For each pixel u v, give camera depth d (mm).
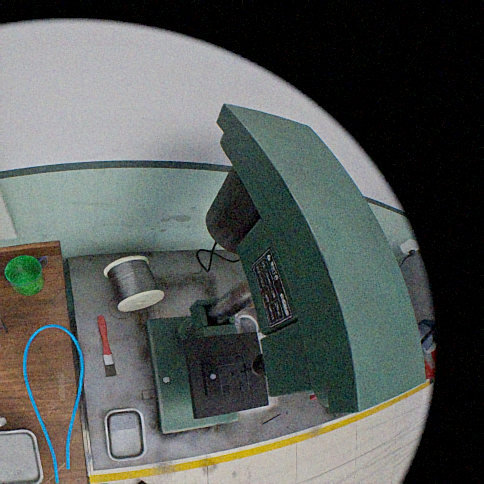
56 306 867
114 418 837
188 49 237
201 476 1523
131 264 811
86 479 764
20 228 768
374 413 1502
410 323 192
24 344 848
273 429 810
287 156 239
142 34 218
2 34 212
